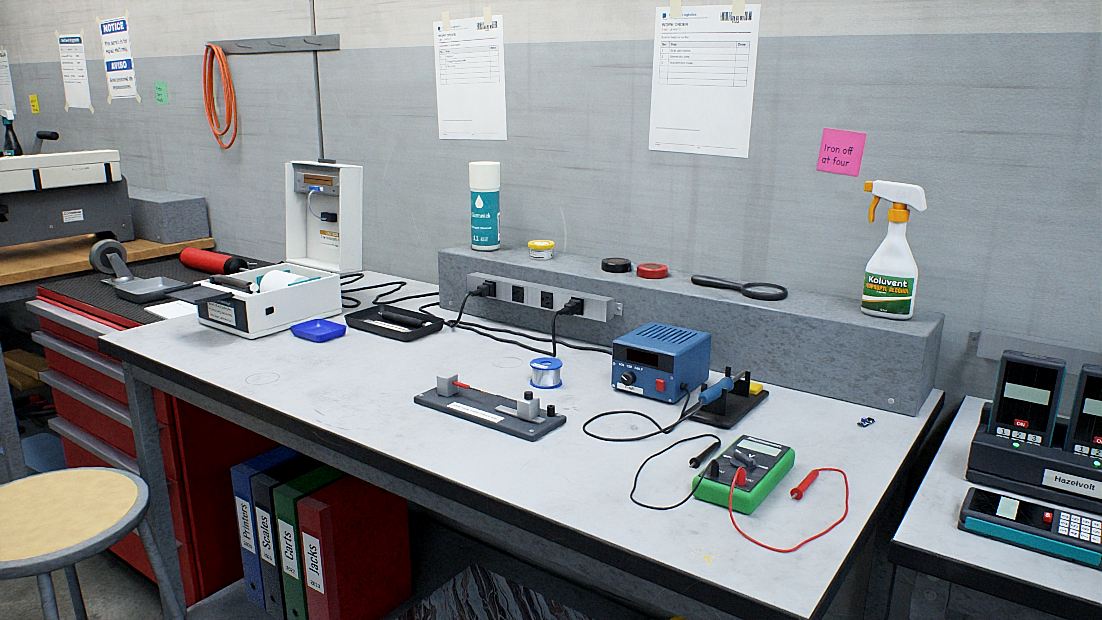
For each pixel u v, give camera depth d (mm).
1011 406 1022
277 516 1696
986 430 1056
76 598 1637
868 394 1277
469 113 1863
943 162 1287
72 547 1290
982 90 1229
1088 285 1202
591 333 1584
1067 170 1185
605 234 1713
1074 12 1135
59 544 1294
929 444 1401
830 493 1011
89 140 3037
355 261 1779
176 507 1909
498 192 1762
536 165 1781
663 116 1568
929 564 887
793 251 1473
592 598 1894
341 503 1645
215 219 2619
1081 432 979
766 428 1203
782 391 1348
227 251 2618
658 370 1284
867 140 1350
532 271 1639
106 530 1342
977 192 1266
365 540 1725
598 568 963
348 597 1707
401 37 1938
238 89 2384
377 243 2160
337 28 2066
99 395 2020
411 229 2069
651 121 1586
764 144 1460
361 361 1480
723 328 1407
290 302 1651
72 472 1535
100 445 2066
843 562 866
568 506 979
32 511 1392
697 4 1475
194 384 1401
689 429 1199
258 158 2400
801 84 1395
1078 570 845
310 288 1688
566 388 1357
